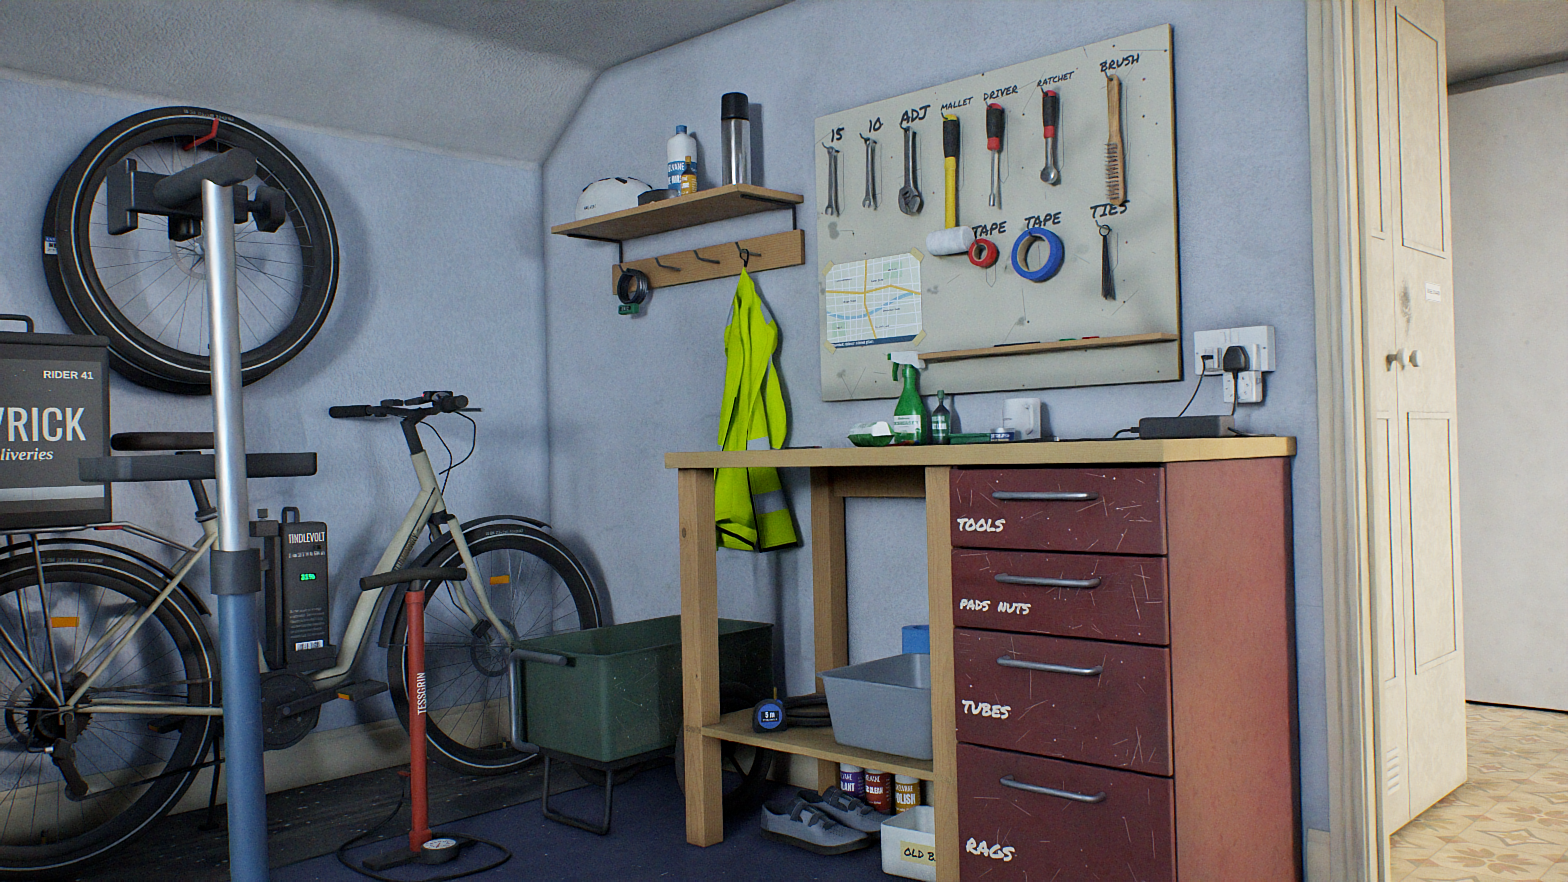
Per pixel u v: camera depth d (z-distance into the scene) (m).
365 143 3.602
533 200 4.020
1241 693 2.207
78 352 2.534
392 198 3.660
